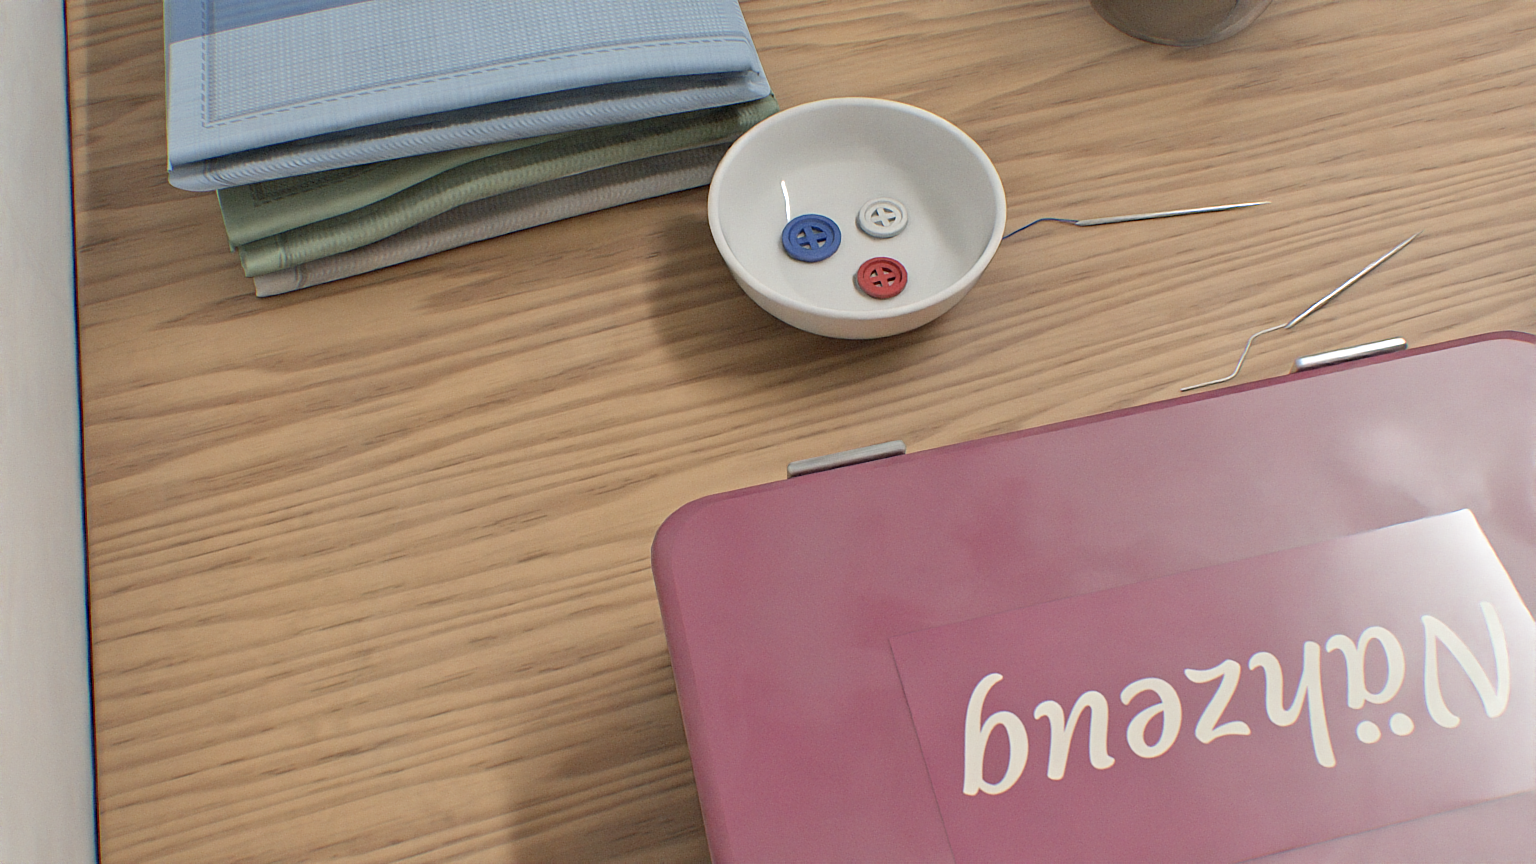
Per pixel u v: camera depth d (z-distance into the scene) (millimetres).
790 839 275
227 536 388
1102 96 472
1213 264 431
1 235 393
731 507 317
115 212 455
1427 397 328
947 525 313
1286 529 310
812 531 313
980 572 306
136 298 435
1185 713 287
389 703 360
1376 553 306
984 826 275
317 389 414
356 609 375
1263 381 333
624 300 429
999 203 406
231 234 412
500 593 376
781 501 317
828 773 282
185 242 447
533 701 359
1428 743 282
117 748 355
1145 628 297
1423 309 420
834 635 299
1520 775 278
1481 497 313
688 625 301
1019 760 282
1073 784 280
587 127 413
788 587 305
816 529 313
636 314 426
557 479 395
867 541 311
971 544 310
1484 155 453
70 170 473
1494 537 307
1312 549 307
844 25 494
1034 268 432
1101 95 472
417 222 422
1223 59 480
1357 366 333
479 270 437
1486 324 416
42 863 315
